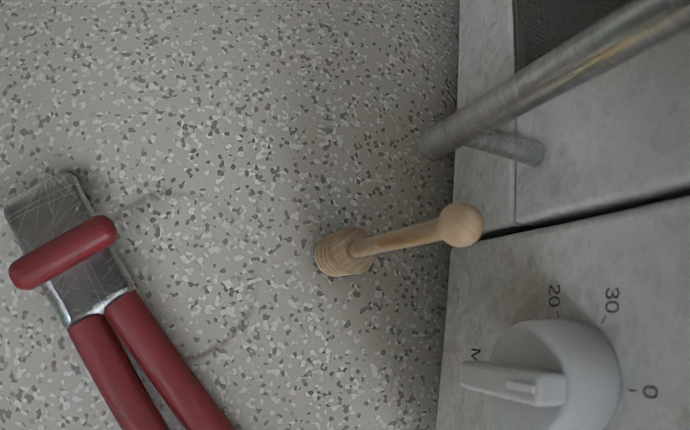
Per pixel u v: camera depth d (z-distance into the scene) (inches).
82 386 6.81
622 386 4.79
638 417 4.49
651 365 4.51
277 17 9.15
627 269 5.08
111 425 6.86
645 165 5.06
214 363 7.64
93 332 6.56
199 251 7.87
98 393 6.88
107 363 6.55
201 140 8.20
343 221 8.91
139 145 7.79
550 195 6.56
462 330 8.01
